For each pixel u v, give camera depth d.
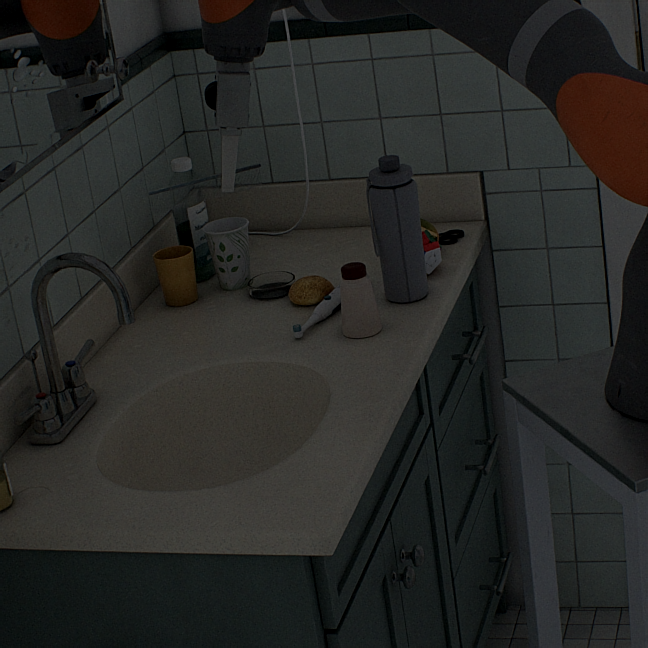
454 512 2.752
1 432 2.276
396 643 2.332
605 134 1.972
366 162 2.945
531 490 2.328
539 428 2.215
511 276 2.963
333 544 1.957
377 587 2.239
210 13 2.457
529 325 2.994
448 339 2.743
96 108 2.344
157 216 2.880
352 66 2.876
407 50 2.838
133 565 2.060
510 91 2.821
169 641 2.096
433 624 2.587
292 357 2.464
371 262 2.801
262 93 2.941
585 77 2.018
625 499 2.001
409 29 2.832
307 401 2.445
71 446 2.277
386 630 2.309
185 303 2.732
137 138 2.805
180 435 2.472
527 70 2.107
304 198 2.992
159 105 2.900
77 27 2.281
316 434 2.205
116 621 2.106
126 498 2.104
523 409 2.252
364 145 2.932
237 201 3.029
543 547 2.369
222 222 2.790
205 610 2.060
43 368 2.410
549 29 2.079
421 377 2.524
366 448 2.143
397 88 2.872
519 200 2.900
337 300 2.607
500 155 2.874
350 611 2.109
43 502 2.126
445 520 2.660
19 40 2.108
